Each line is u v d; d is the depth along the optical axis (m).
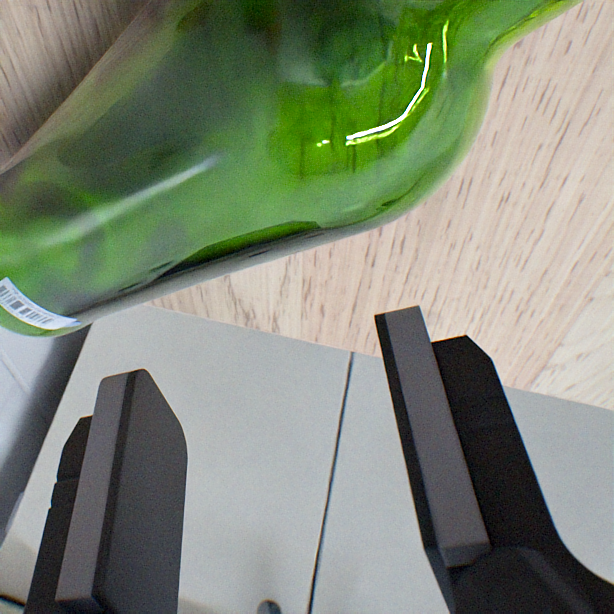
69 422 1.004
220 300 0.366
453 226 0.265
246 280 0.343
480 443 0.088
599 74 0.197
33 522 0.927
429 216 0.265
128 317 1.095
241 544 0.881
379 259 0.296
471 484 0.080
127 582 0.093
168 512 0.111
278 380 1.005
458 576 0.077
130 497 0.101
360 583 0.840
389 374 0.096
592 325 0.287
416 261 0.289
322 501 0.900
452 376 0.097
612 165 0.220
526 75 0.204
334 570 0.851
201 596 0.851
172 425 0.123
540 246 0.259
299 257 0.313
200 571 0.868
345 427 0.953
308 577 0.850
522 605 0.067
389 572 0.843
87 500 0.099
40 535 0.916
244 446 0.954
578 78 0.200
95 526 0.095
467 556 0.077
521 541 0.077
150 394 0.118
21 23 0.251
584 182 0.229
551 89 0.205
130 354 1.057
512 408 0.942
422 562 0.845
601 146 0.216
